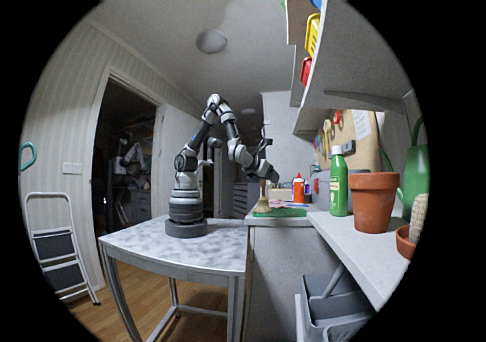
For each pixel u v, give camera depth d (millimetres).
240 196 4125
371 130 451
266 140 513
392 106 261
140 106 2695
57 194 683
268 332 470
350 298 250
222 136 4308
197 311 781
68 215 768
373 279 83
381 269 90
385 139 383
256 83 2107
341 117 749
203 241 499
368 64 189
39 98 467
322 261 444
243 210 3935
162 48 1330
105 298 780
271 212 612
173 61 1583
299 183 773
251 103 2773
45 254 454
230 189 4431
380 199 177
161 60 1531
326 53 211
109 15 674
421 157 141
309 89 356
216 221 774
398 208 287
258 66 1709
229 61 1642
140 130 3004
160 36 1145
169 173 1951
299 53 795
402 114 245
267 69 1751
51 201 636
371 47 142
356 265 120
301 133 1550
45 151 595
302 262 470
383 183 170
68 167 789
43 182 581
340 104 398
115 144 3322
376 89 258
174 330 669
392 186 160
